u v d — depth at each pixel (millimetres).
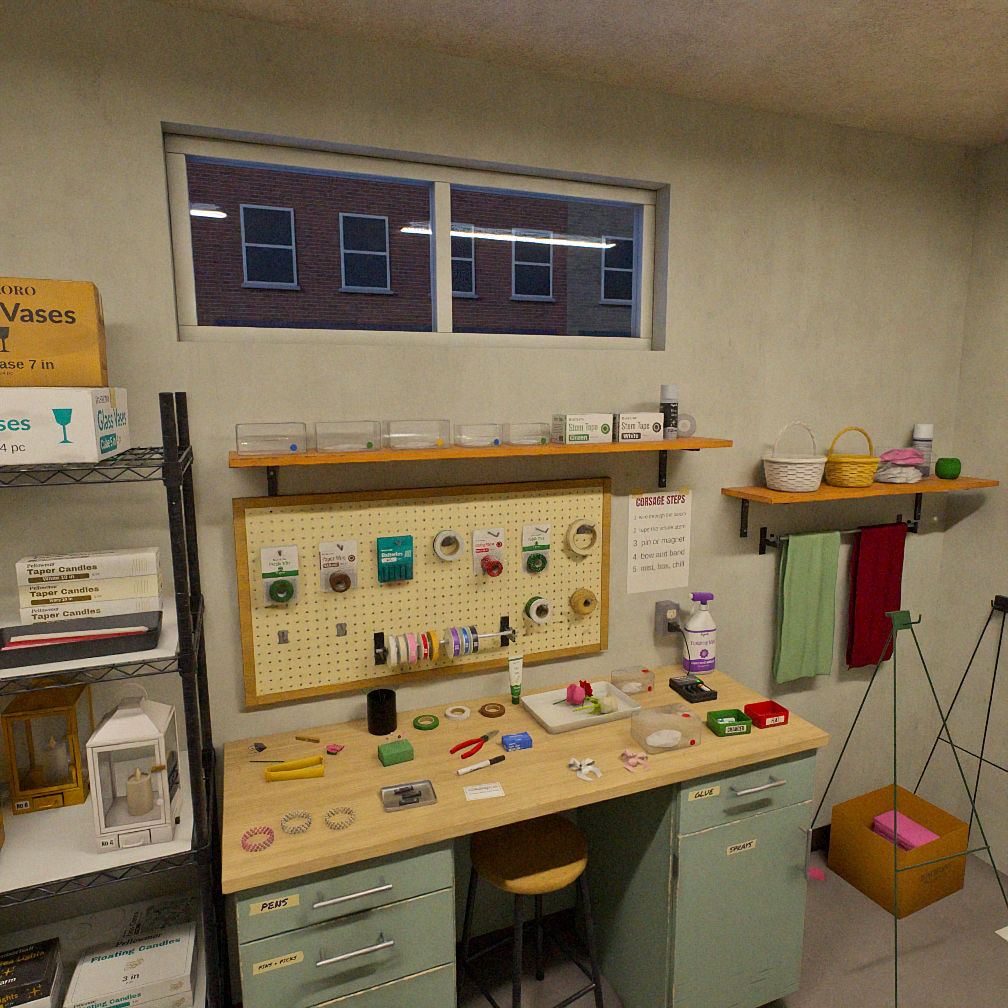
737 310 2265
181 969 1515
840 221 2367
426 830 1483
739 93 2060
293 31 1677
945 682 2817
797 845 1934
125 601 1557
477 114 1866
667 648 2360
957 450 2711
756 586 2465
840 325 2433
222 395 1736
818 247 2348
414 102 1803
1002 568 2578
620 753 1793
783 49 1793
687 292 2186
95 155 1567
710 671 2286
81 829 1489
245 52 1646
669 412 2068
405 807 1553
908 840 2571
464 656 2058
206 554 1776
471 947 2240
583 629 2196
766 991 1974
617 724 1948
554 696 2098
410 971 1537
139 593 1562
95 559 1523
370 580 1919
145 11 1562
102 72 1550
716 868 1833
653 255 2207
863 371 2503
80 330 1328
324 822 1511
